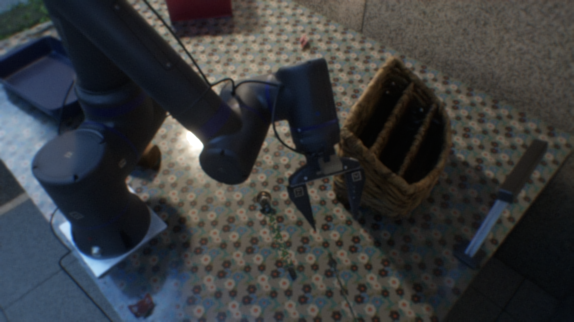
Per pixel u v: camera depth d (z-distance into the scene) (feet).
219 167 2.495
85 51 2.787
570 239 5.225
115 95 3.071
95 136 3.073
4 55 5.038
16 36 5.732
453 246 3.505
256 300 3.241
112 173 3.077
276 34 5.624
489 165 4.066
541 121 4.442
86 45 2.756
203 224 3.700
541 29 4.120
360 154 3.289
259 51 5.379
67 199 2.928
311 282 3.326
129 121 3.252
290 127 2.727
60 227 3.671
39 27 5.868
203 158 2.472
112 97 3.065
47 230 6.861
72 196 2.909
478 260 3.375
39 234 6.815
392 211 3.560
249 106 2.639
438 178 3.805
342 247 3.522
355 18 5.764
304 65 2.529
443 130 3.913
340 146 3.402
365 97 3.466
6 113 4.712
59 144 3.028
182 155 4.239
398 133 4.172
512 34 4.350
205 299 3.255
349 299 3.229
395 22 5.322
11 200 7.275
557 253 5.490
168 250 3.540
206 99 2.367
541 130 4.356
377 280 3.325
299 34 5.611
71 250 3.561
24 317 5.930
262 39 5.554
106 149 3.007
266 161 4.162
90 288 6.191
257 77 2.785
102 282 3.365
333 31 5.640
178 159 4.205
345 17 5.886
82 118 4.630
